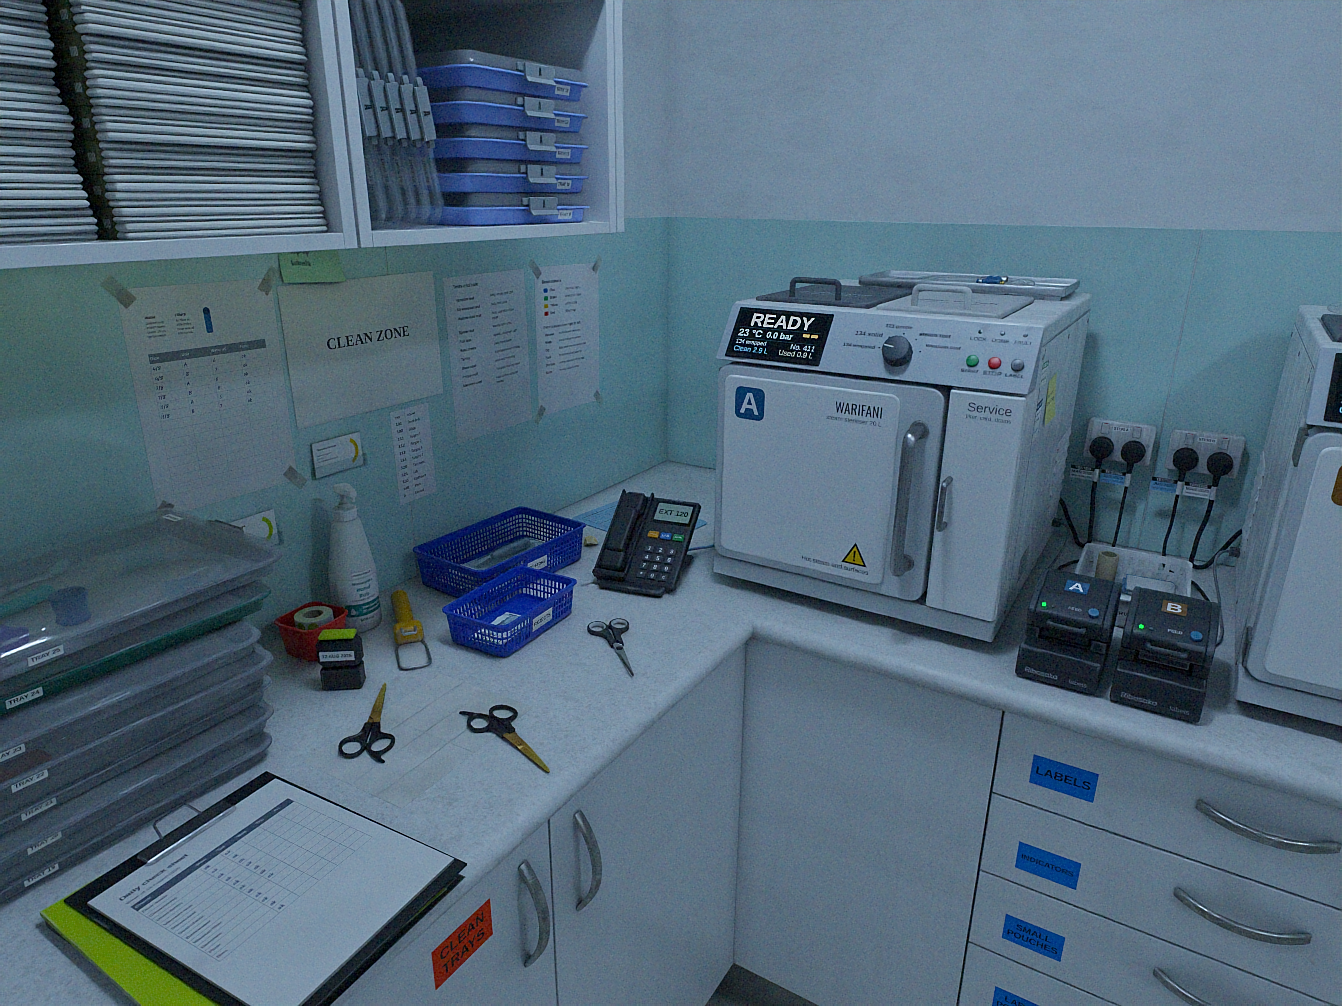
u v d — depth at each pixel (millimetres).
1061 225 1626
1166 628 1168
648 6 1849
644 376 2088
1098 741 1183
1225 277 1510
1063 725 1183
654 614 1432
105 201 723
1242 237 1481
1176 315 1564
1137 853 1198
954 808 1331
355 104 864
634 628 1386
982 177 1675
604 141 1218
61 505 1046
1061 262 1639
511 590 1458
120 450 1092
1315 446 1025
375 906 816
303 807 946
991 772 1281
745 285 1996
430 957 893
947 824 1345
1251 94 1426
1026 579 1508
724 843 1532
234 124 794
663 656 1303
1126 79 1510
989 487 1225
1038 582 1277
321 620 1277
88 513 1074
